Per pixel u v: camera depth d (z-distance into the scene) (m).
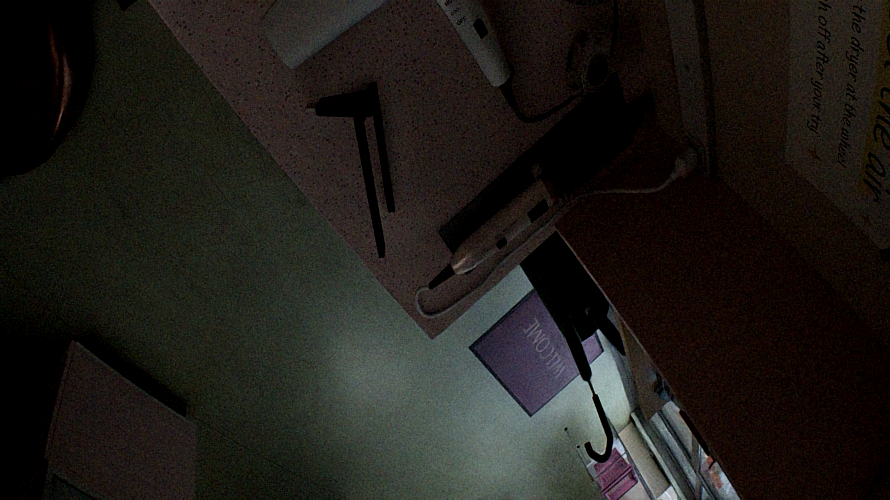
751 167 0.429
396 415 2.147
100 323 1.287
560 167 0.536
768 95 0.344
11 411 1.253
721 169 0.495
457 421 2.379
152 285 1.313
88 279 1.195
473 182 0.535
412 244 0.547
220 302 1.455
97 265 1.189
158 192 1.179
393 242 0.535
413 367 2.006
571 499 3.912
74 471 0.945
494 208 0.564
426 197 0.521
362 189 0.483
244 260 1.414
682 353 0.435
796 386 0.345
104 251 1.181
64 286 1.162
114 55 0.941
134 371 1.425
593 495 4.150
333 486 2.286
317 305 1.626
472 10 0.382
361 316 1.734
